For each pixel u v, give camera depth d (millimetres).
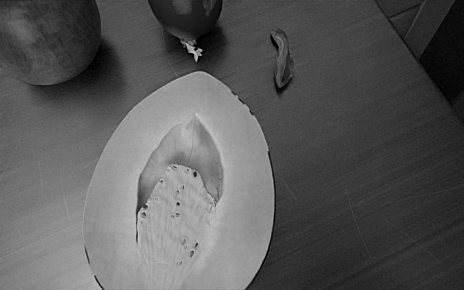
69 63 205
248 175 165
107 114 222
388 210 194
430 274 182
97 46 221
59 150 215
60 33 192
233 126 174
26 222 200
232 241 155
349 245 189
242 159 168
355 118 214
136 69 232
